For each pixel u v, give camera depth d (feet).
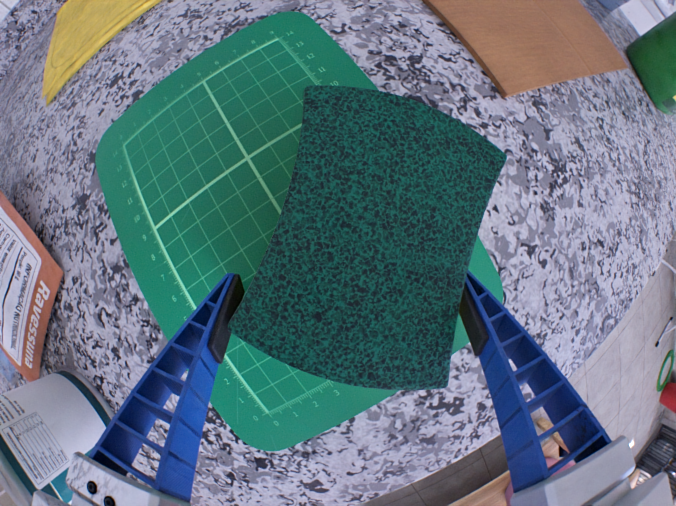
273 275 0.259
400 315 0.261
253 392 0.346
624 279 0.375
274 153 0.350
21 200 0.342
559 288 0.369
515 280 0.366
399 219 0.262
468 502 2.733
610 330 0.372
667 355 3.407
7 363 0.329
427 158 0.264
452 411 0.362
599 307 0.371
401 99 0.264
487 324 0.239
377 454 0.358
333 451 0.357
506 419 0.180
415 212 0.263
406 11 0.368
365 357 0.260
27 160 0.342
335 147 0.261
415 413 0.360
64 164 0.348
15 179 0.340
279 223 0.260
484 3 0.358
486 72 0.365
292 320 0.259
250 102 0.350
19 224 0.294
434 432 0.361
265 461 0.353
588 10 0.390
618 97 0.383
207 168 0.347
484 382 0.363
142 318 0.351
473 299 0.271
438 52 0.368
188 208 0.346
